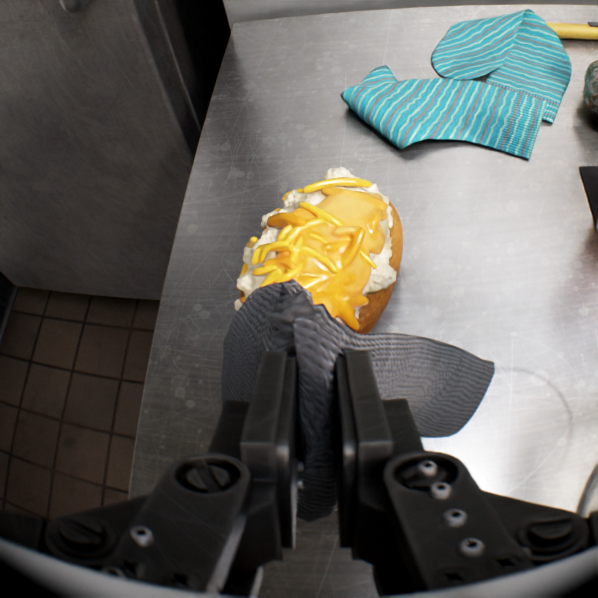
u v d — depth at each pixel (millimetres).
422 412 177
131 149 696
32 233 890
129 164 719
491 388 214
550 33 408
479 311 249
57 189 776
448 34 438
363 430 64
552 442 183
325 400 87
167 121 654
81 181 756
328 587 144
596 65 334
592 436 178
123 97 626
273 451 60
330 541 164
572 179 303
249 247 245
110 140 684
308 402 90
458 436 198
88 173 740
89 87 615
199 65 757
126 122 658
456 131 344
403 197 316
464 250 279
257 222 316
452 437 198
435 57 416
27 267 1006
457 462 55
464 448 192
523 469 176
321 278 204
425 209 306
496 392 212
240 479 54
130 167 724
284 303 107
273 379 83
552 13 457
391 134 344
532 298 248
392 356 123
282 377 84
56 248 922
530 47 413
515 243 276
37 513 744
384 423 66
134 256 912
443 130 344
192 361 248
